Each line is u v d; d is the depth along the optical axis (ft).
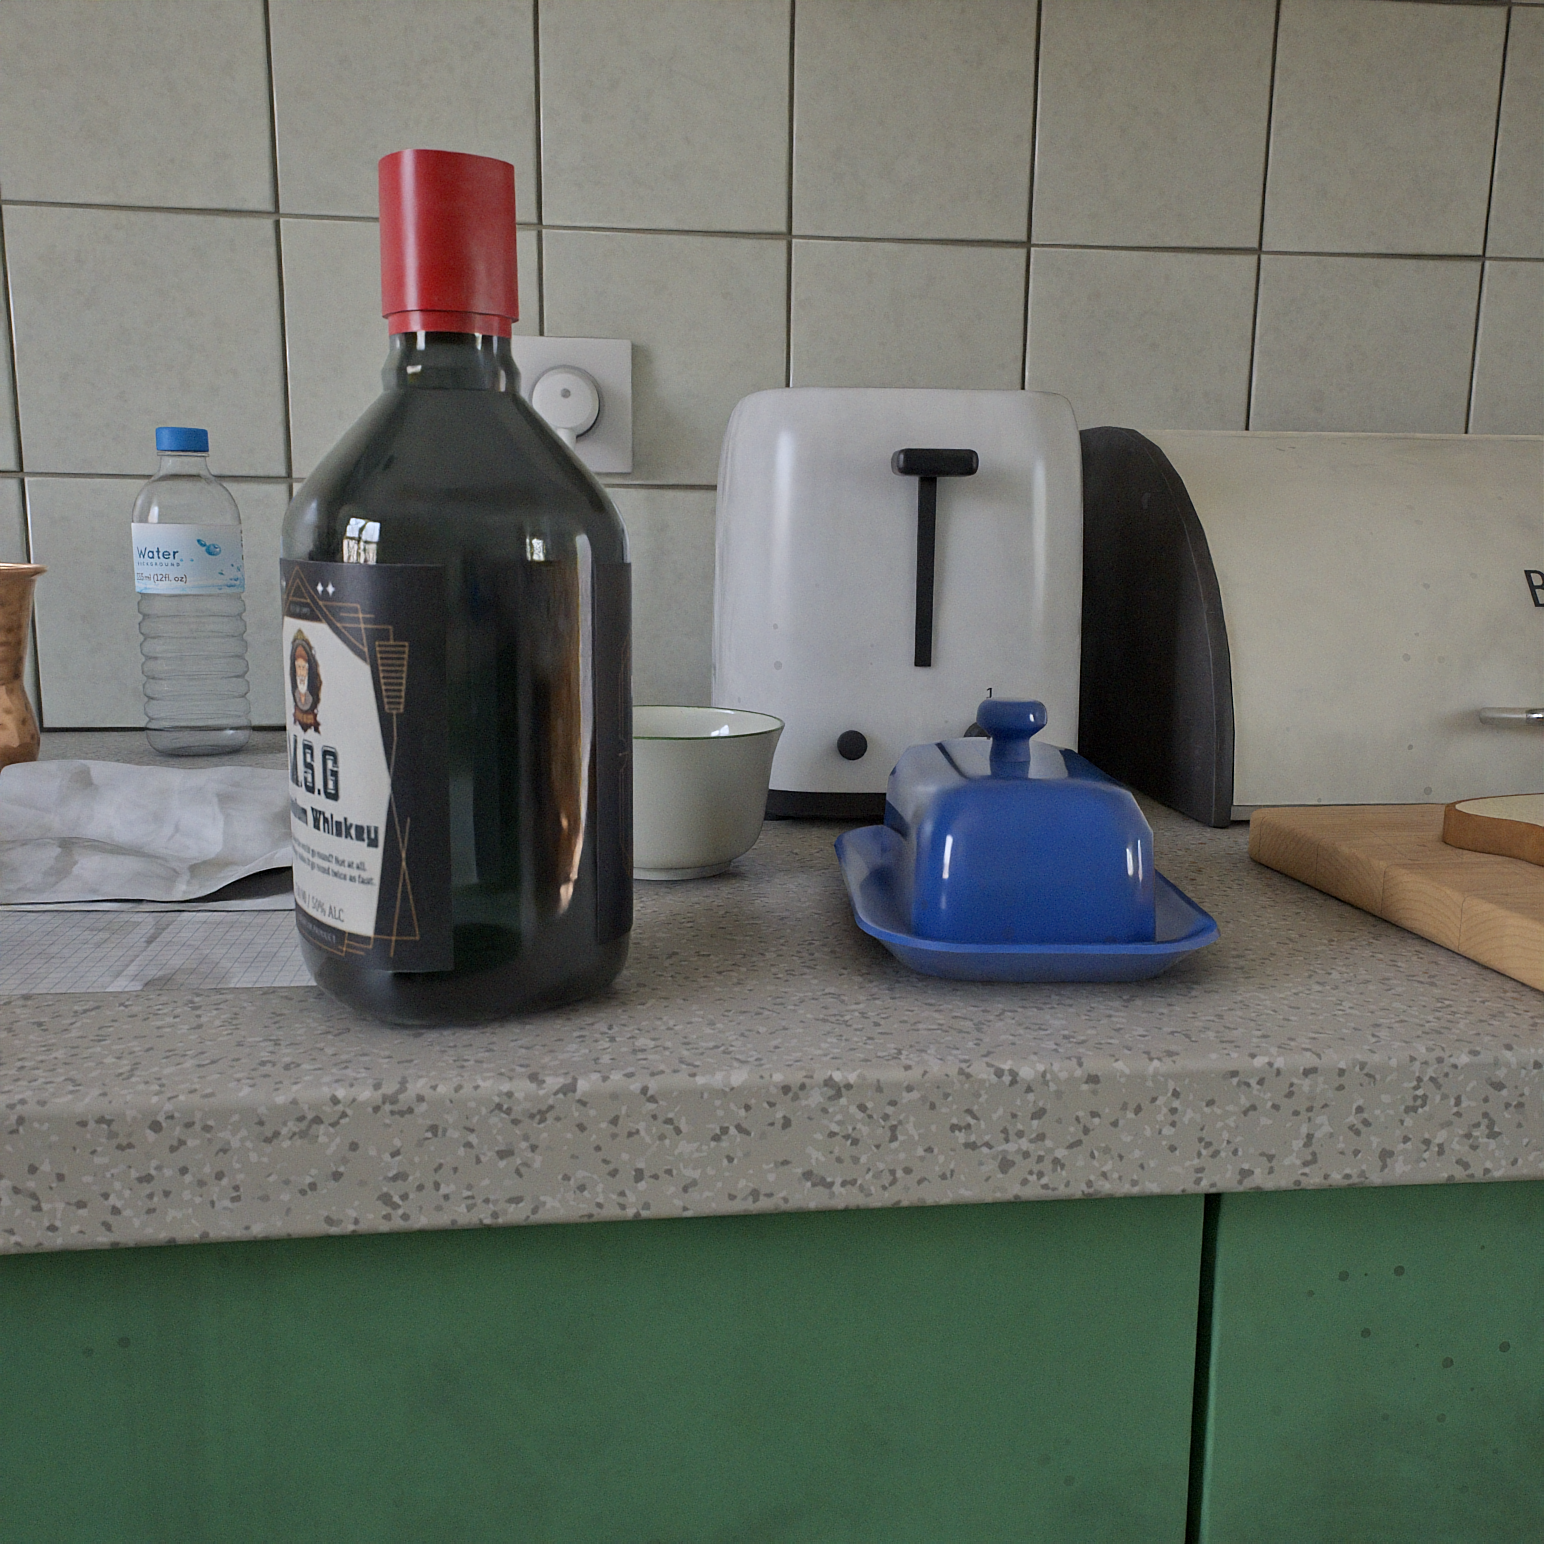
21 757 2.118
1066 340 3.085
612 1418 1.305
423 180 1.241
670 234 2.958
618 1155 1.188
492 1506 1.304
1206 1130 1.251
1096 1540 1.388
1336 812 1.962
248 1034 1.269
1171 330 3.110
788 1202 1.214
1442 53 3.085
